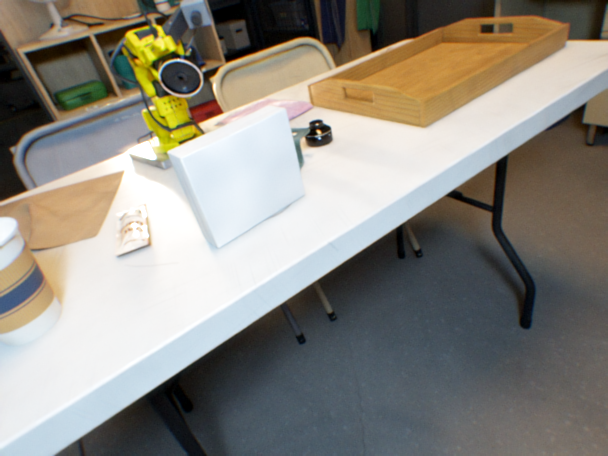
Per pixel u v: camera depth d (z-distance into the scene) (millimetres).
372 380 1115
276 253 453
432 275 1401
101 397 356
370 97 809
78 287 478
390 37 3113
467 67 838
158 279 459
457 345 1152
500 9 1920
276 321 1371
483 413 983
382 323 1271
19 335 406
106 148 1097
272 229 496
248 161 471
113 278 479
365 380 1119
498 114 638
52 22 1847
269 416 1089
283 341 1293
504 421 958
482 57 874
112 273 488
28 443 332
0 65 5287
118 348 381
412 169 549
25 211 677
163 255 498
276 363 1228
